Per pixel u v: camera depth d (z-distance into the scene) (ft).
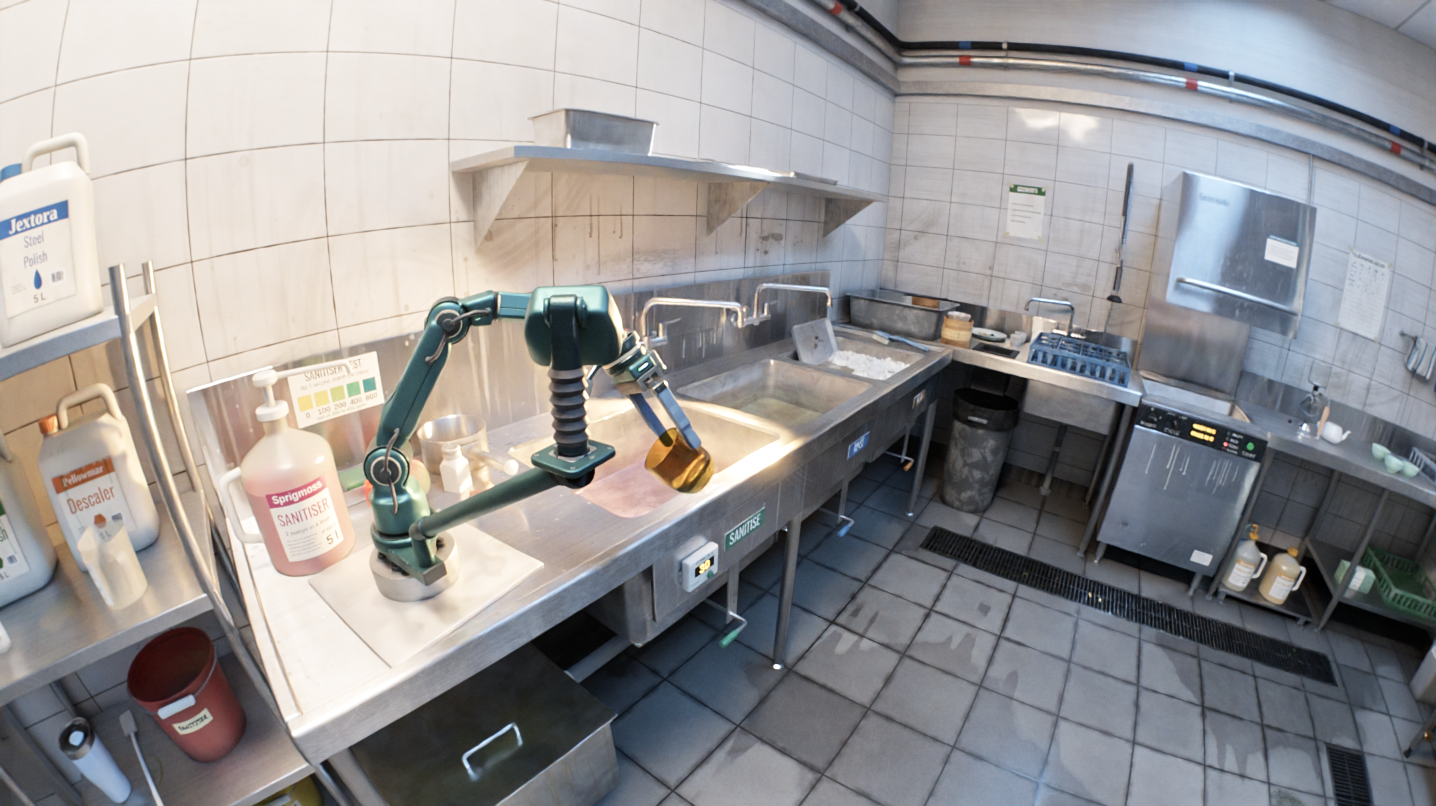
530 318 1.455
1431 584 3.770
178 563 1.769
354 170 2.876
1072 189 7.856
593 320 1.492
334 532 2.477
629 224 5.093
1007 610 6.466
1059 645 5.767
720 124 5.687
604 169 4.117
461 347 3.935
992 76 7.982
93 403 1.732
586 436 1.521
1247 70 5.064
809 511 5.384
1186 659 5.190
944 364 7.487
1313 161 4.836
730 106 5.723
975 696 5.140
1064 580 7.012
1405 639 4.058
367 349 3.292
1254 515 7.057
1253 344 6.522
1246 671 4.736
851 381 6.254
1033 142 7.992
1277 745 3.540
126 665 1.959
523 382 4.522
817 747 4.624
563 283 4.669
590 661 4.325
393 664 1.911
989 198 8.839
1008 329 9.309
